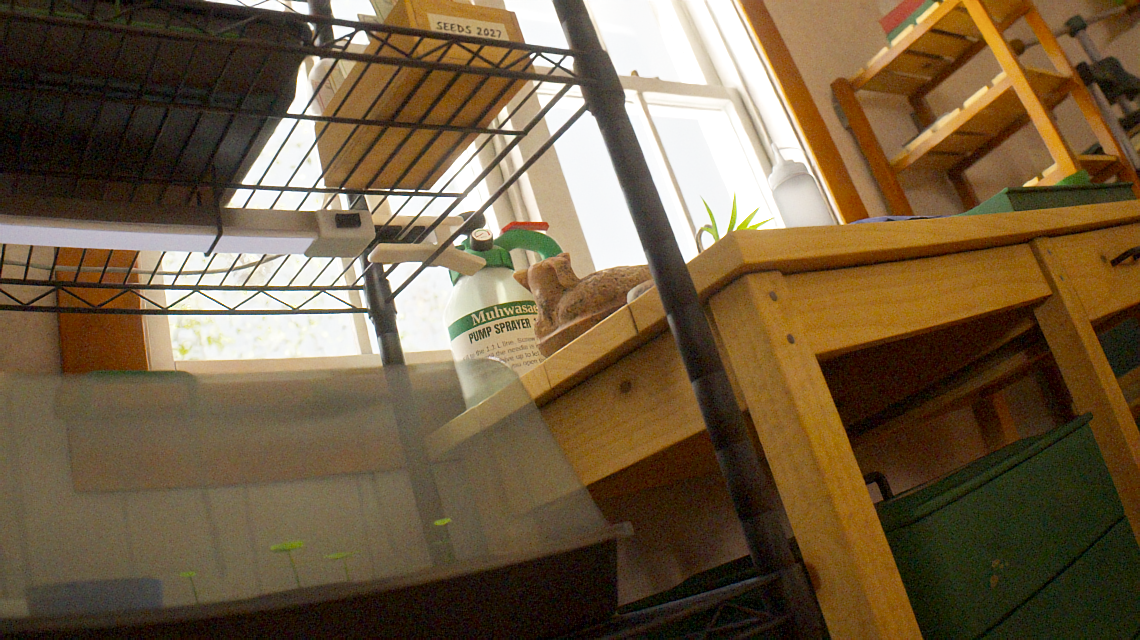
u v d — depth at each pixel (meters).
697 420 0.682
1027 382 1.714
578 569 0.527
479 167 1.427
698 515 1.119
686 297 0.608
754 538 0.516
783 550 0.508
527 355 0.947
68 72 0.573
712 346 0.590
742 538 1.127
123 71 0.595
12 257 0.877
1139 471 0.781
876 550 0.545
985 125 1.833
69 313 0.860
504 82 0.726
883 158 1.835
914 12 1.875
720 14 2.009
